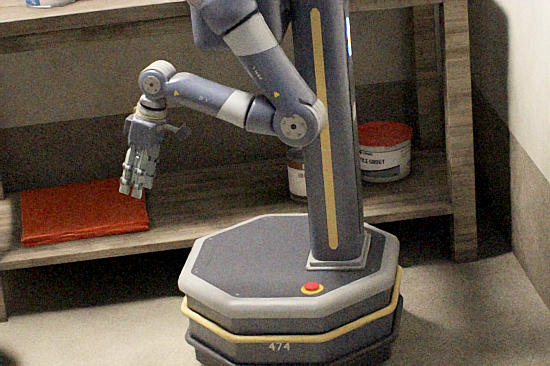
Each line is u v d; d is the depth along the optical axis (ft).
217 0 9.801
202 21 10.354
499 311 12.130
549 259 11.845
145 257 13.645
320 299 10.767
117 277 13.311
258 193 13.357
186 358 11.862
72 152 13.909
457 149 12.579
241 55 9.941
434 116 13.903
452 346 11.674
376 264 11.192
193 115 13.914
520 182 12.499
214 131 13.996
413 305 12.357
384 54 13.912
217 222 12.855
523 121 12.136
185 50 13.675
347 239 11.085
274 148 14.128
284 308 10.769
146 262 13.546
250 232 11.907
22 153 13.855
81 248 12.598
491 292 12.445
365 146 13.232
